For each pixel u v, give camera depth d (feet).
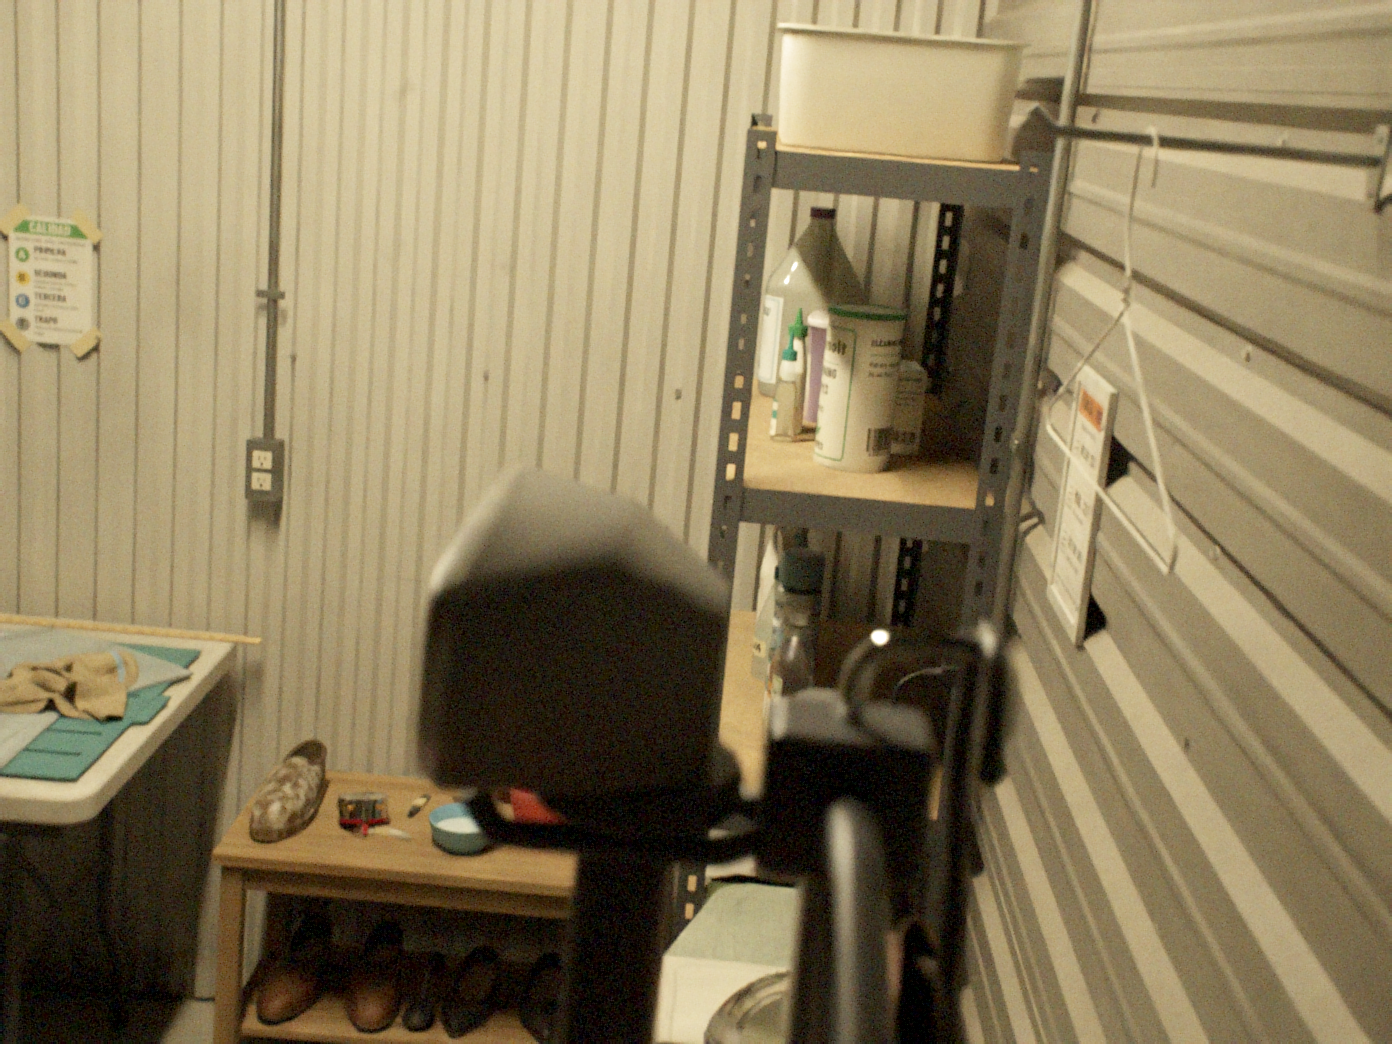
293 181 10.312
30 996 11.370
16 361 10.619
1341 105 3.760
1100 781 5.322
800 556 8.436
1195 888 4.263
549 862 9.933
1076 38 6.622
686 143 10.160
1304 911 3.530
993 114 7.052
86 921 11.354
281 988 10.263
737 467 7.157
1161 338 5.167
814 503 7.181
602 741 1.653
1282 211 4.079
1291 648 3.923
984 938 7.109
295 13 10.109
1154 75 5.507
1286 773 3.696
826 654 9.440
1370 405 3.594
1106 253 5.965
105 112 10.237
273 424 10.610
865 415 7.556
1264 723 3.860
